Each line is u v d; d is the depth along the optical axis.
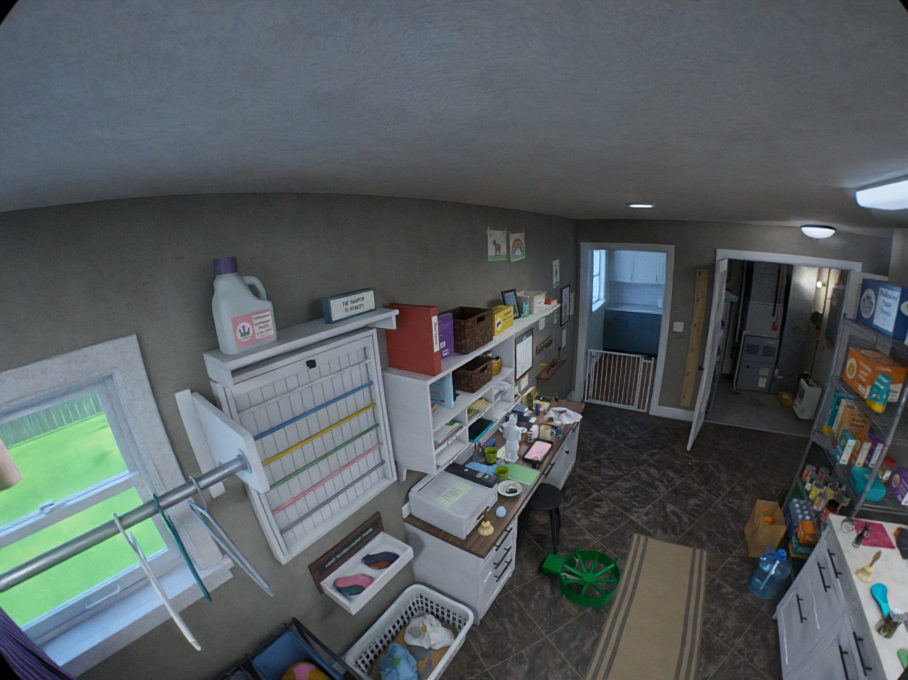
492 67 0.355
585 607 1.832
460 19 0.253
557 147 0.744
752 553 1.875
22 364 0.489
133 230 0.693
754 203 1.413
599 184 1.287
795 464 2.695
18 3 0.089
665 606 1.710
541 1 0.223
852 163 0.488
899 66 0.163
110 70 0.199
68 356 0.576
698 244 3.368
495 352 2.233
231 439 0.721
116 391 0.748
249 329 0.896
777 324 3.965
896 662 0.472
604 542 2.345
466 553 1.622
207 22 0.191
